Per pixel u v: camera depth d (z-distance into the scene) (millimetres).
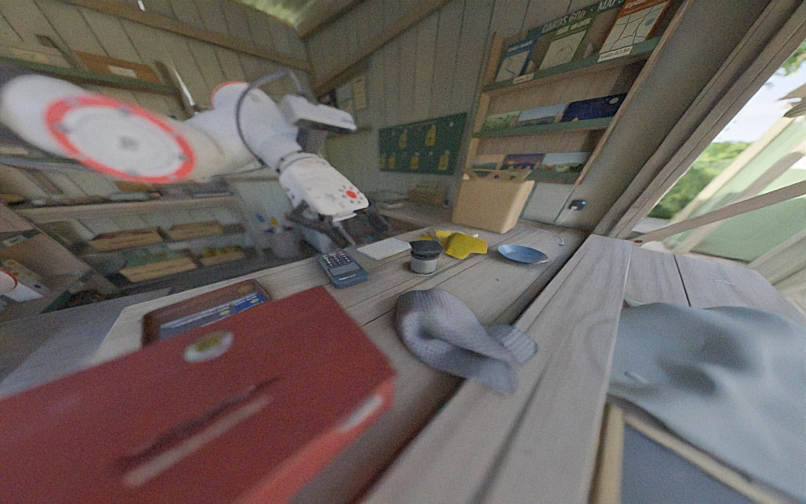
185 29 1228
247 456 105
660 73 525
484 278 427
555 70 612
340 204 270
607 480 149
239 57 1440
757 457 164
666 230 568
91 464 101
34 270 1098
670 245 2393
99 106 143
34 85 138
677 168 500
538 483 140
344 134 262
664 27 491
